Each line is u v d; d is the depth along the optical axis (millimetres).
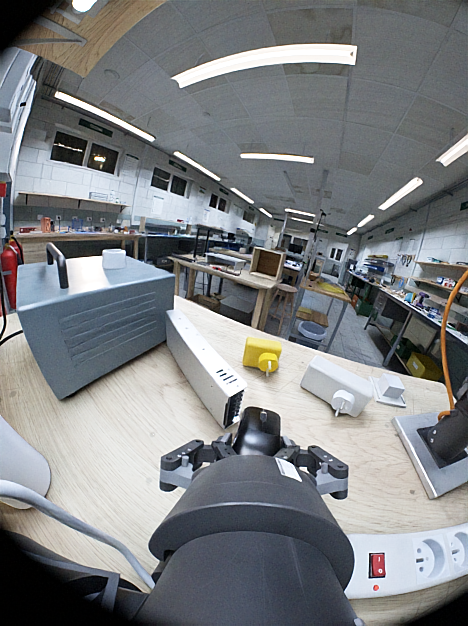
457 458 103
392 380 278
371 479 119
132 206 2542
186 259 1785
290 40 496
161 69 706
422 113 741
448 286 1439
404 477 112
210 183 4461
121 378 185
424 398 265
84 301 130
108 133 1437
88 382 138
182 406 187
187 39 446
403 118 912
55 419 80
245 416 180
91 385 148
